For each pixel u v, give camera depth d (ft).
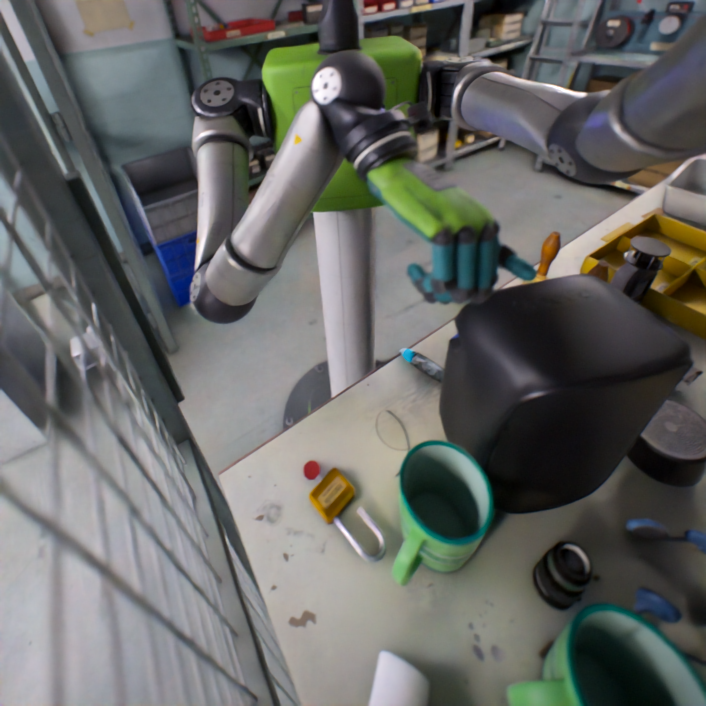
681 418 1.427
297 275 7.075
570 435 1.118
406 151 1.055
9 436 4.563
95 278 1.299
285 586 1.333
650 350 1.038
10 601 3.593
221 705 0.841
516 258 1.040
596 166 1.205
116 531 3.981
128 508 0.725
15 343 4.900
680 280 2.195
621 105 0.999
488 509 1.176
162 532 3.936
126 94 6.598
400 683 1.039
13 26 5.469
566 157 1.283
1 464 4.673
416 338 5.654
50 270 0.890
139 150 7.109
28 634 3.394
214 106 2.160
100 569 0.499
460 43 8.240
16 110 0.992
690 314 1.991
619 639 1.026
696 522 1.374
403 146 1.045
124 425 4.945
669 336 1.070
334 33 2.031
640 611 1.148
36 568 3.784
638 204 3.021
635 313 1.145
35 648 3.317
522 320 1.161
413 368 1.996
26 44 5.627
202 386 5.316
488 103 1.782
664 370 0.994
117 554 3.817
